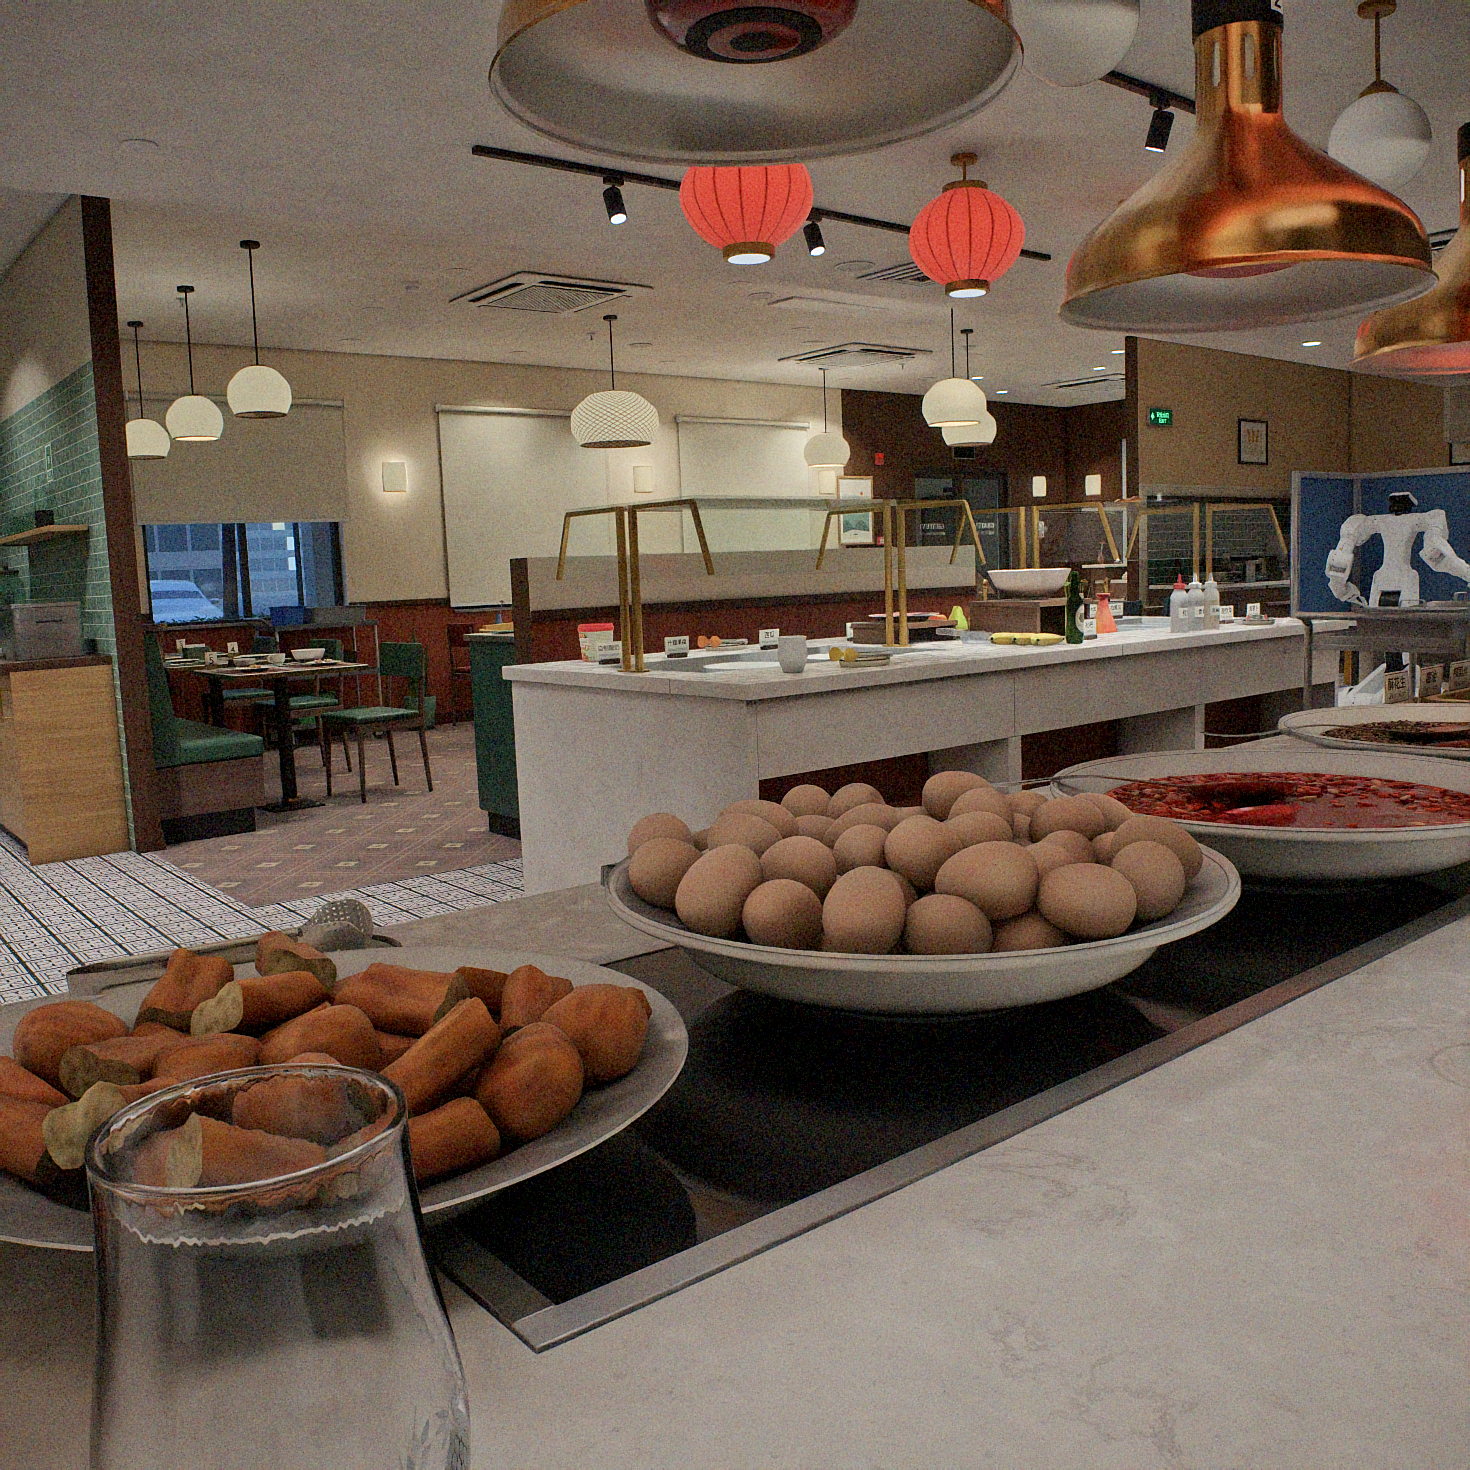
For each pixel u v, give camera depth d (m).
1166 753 1.272
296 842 5.941
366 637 10.164
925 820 0.760
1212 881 0.789
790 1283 0.490
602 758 3.624
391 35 3.096
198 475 9.232
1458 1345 0.427
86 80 3.244
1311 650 3.953
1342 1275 0.475
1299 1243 0.499
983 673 3.631
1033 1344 0.444
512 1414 0.416
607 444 9.311
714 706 3.198
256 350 6.615
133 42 3.034
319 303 8.087
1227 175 0.966
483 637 5.807
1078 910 0.694
